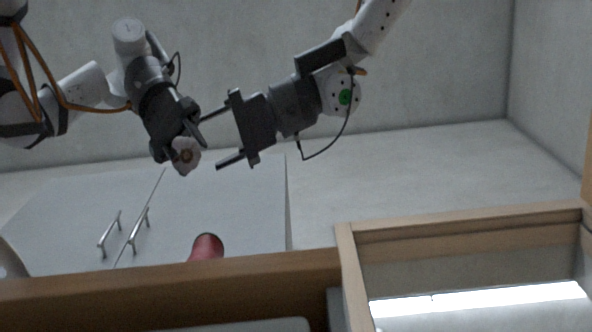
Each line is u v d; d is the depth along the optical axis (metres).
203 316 0.538
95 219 1.441
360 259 1.926
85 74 0.913
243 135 0.866
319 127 2.819
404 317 3.249
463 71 2.725
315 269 0.521
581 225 1.872
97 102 0.937
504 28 2.652
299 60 0.859
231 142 2.842
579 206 1.888
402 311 3.158
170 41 2.652
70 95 0.889
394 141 2.680
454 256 1.935
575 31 2.072
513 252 1.933
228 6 2.597
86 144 2.834
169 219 1.394
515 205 1.942
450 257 1.936
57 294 0.527
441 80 2.739
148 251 1.255
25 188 2.640
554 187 2.062
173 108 0.894
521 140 2.518
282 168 1.623
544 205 1.920
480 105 2.789
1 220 2.329
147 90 0.909
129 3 2.586
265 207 1.398
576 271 1.939
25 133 0.803
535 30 2.409
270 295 0.530
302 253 0.547
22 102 0.800
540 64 2.382
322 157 2.590
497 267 1.954
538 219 1.895
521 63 2.579
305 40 2.659
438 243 1.908
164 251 1.247
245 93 2.749
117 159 2.867
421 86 2.749
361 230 1.903
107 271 0.555
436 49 2.684
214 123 2.803
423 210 2.007
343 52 0.870
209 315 0.537
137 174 1.706
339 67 0.874
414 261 1.940
